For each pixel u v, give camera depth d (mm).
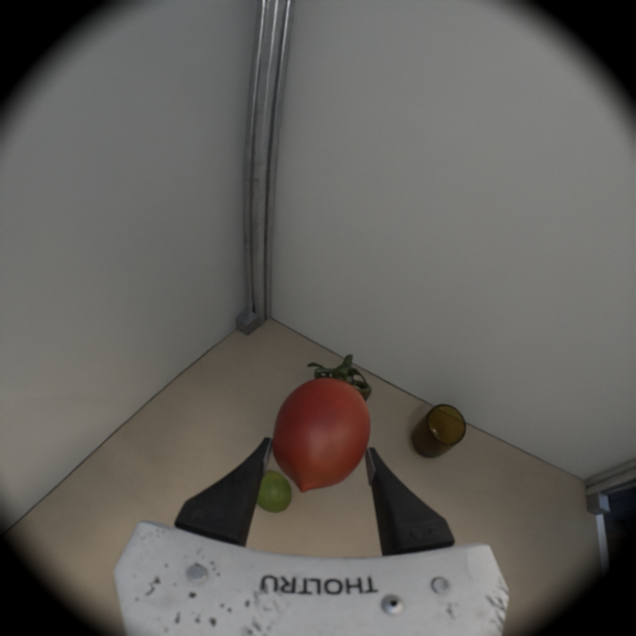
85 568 161
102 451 304
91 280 231
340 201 362
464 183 251
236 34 192
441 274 338
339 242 404
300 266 477
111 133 165
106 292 259
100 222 211
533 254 241
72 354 233
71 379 239
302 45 226
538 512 283
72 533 187
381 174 305
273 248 489
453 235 298
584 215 173
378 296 420
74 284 210
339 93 258
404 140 260
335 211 376
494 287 298
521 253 251
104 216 212
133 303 308
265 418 427
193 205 327
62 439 234
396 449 405
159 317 365
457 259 312
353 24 180
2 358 142
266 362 517
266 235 459
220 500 81
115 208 221
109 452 307
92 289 237
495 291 300
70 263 196
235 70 234
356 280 427
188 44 161
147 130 199
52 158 127
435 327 388
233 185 372
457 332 369
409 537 70
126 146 190
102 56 108
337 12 175
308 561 54
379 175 308
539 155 175
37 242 149
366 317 457
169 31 136
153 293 335
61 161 136
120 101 151
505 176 215
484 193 243
